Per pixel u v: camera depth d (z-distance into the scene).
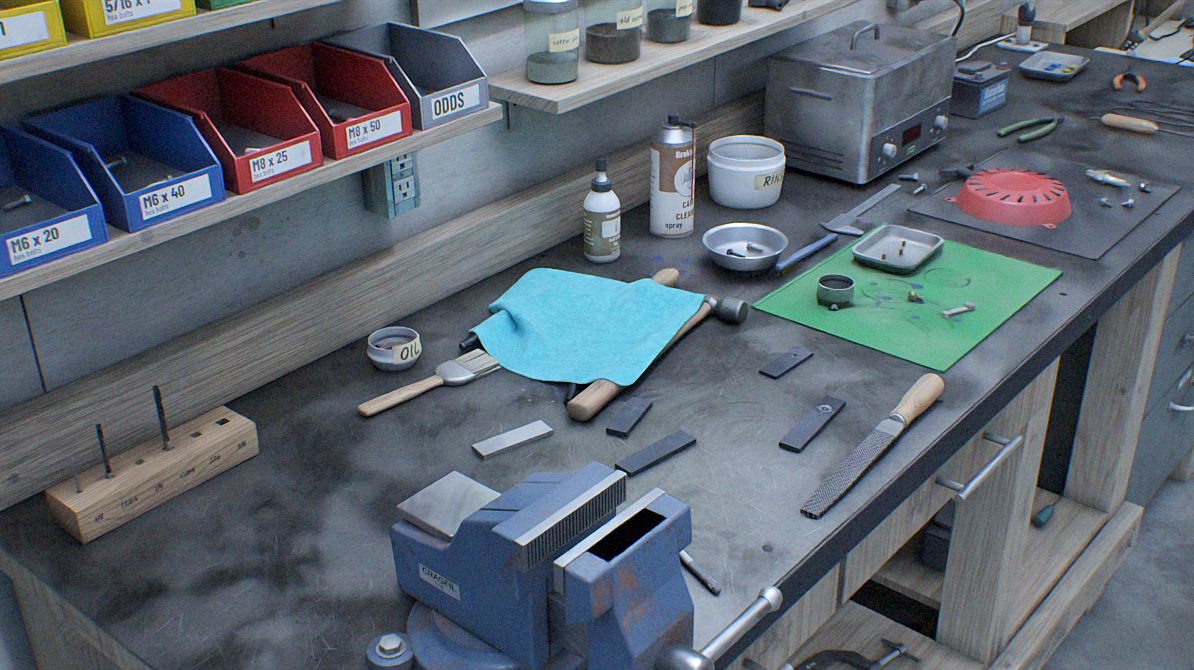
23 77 1.040
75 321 1.356
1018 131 2.303
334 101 1.451
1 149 1.211
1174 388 2.486
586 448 1.401
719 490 1.327
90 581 1.209
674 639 1.004
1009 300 1.699
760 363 1.563
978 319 1.652
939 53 2.112
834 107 2.022
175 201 1.188
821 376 1.533
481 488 1.135
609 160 1.945
